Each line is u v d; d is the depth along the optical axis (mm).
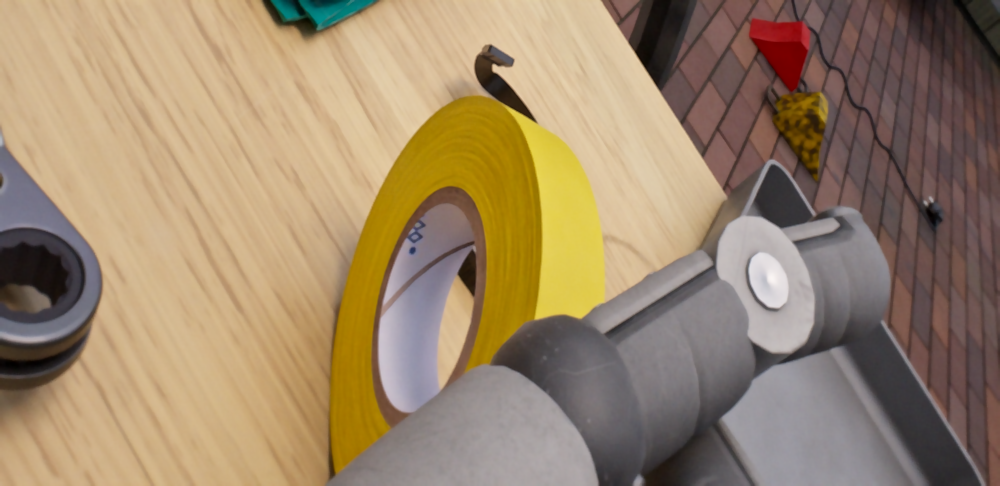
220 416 206
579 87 387
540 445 84
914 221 2568
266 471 207
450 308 272
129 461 188
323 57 287
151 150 227
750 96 2183
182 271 217
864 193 2406
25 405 179
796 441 366
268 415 214
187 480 194
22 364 166
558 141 212
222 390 209
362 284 233
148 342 203
